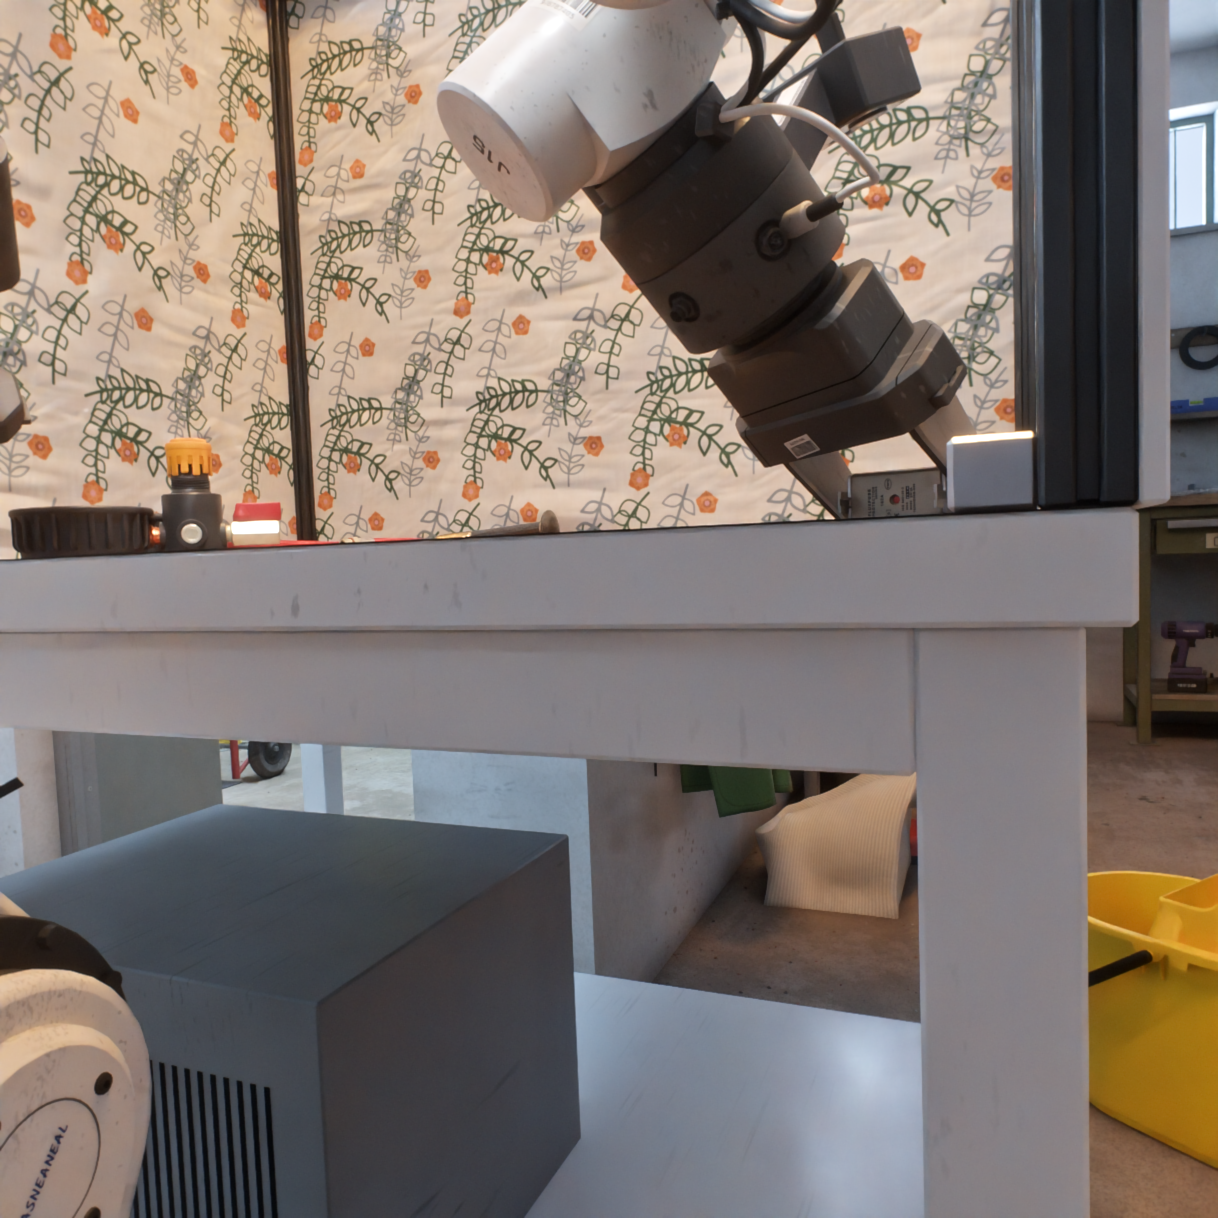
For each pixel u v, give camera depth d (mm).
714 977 1661
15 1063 275
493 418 1217
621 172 394
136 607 332
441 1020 635
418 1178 609
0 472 939
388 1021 581
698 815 1927
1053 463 217
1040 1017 237
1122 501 213
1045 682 231
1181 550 3239
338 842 822
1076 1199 236
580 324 1161
